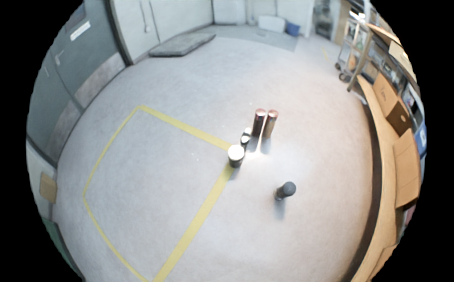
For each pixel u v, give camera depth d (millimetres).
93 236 374
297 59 1200
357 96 920
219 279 358
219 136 721
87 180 587
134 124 808
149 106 884
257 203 544
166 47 1364
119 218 490
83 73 774
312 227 450
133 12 782
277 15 1732
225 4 1660
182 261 407
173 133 747
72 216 390
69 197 477
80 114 981
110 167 647
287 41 1563
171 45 1380
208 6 1786
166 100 897
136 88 1047
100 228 426
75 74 646
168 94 931
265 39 1537
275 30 1814
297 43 1561
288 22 1728
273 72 1022
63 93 562
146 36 1270
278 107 810
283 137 701
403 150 204
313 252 377
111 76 1260
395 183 223
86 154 705
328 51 1594
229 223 506
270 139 698
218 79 979
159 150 696
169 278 342
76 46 406
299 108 805
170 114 823
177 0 1173
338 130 707
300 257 378
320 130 713
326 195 519
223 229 493
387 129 405
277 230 472
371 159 565
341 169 575
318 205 501
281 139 695
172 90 952
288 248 417
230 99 857
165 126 776
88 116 970
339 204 478
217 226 501
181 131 750
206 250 442
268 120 592
